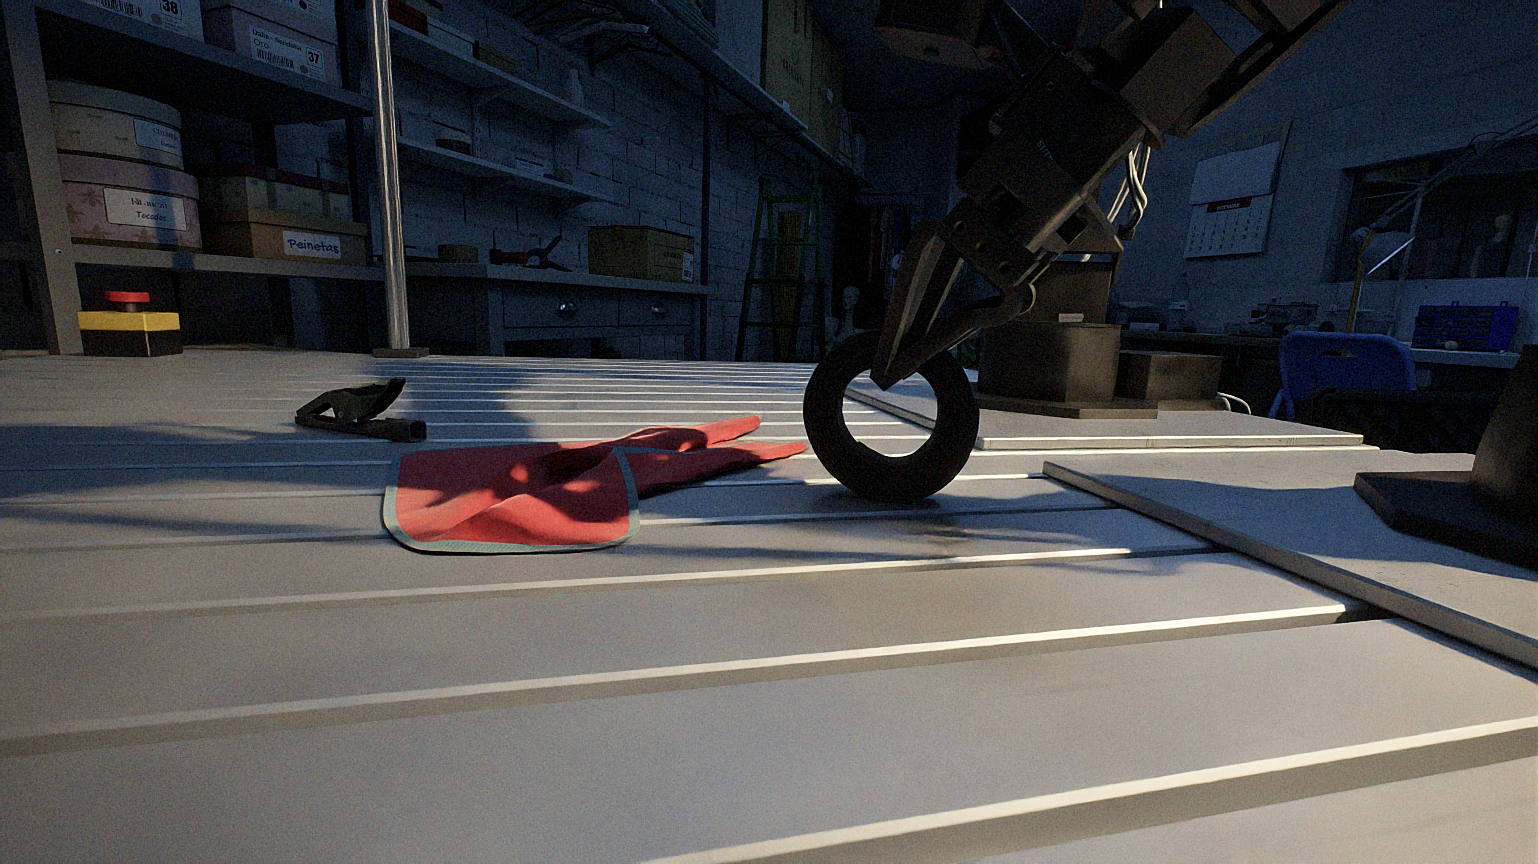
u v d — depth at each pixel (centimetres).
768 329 511.6
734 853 11.4
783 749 14.0
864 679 16.8
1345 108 306.5
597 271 250.8
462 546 23.7
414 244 216.9
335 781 12.5
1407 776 15.4
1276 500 32.5
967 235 25.7
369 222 171.2
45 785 12.1
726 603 20.7
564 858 11.0
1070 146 26.1
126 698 14.8
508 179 231.9
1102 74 26.8
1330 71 312.9
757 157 457.8
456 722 14.4
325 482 31.9
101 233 113.6
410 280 181.0
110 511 26.6
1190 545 28.2
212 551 23.1
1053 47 25.7
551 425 48.7
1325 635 20.3
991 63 27.9
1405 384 211.2
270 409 50.4
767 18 364.2
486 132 239.4
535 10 255.6
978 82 566.7
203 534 24.6
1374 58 294.8
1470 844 12.2
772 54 374.5
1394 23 287.2
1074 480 36.9
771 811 12.2
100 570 21.2
